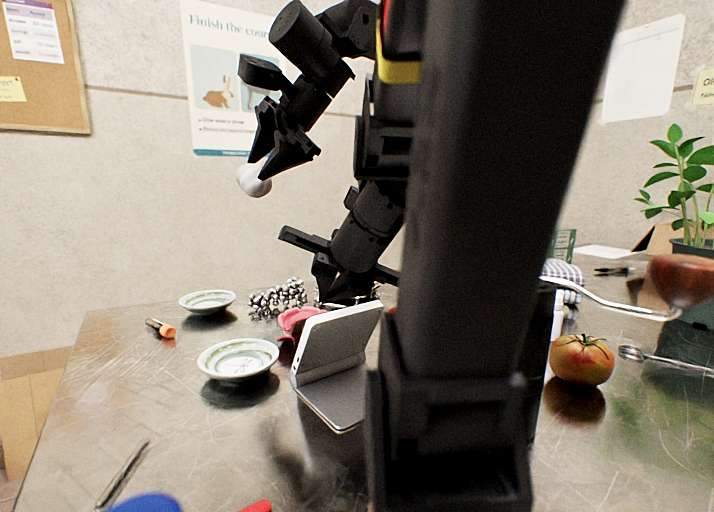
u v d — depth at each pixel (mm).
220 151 1604
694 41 1134
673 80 1185
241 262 1753
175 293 1629
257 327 591
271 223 1789
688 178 642
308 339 385
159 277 1583
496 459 205
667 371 482
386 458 196
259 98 1641
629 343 562
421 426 172
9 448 1374
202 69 1505
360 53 561
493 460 205
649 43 1229
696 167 617
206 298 685
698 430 370
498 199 128
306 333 382
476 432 179
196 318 621
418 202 145
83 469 304
